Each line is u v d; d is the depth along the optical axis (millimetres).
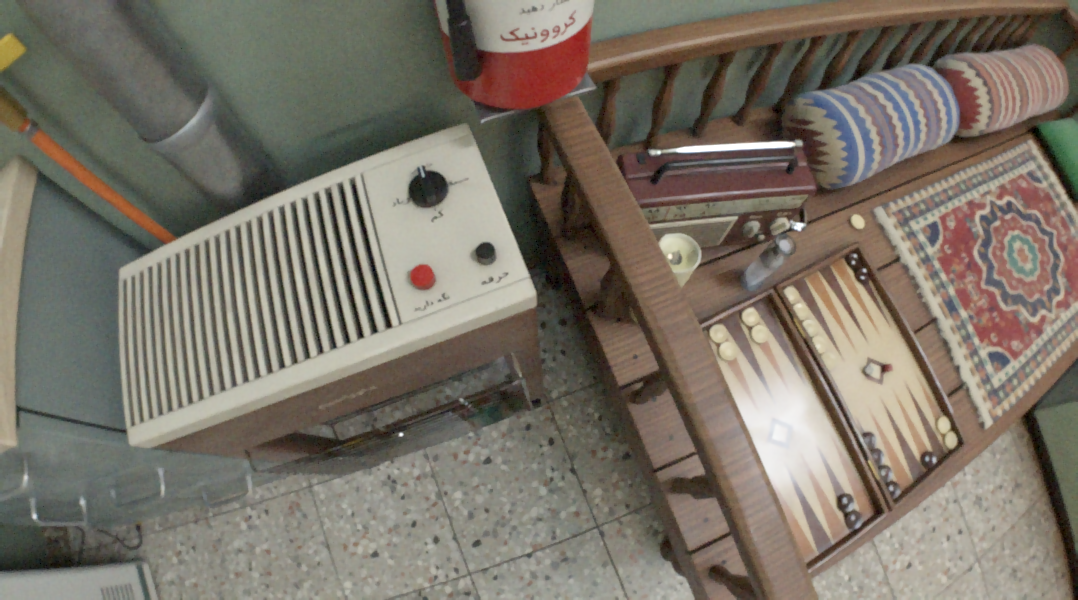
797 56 770
